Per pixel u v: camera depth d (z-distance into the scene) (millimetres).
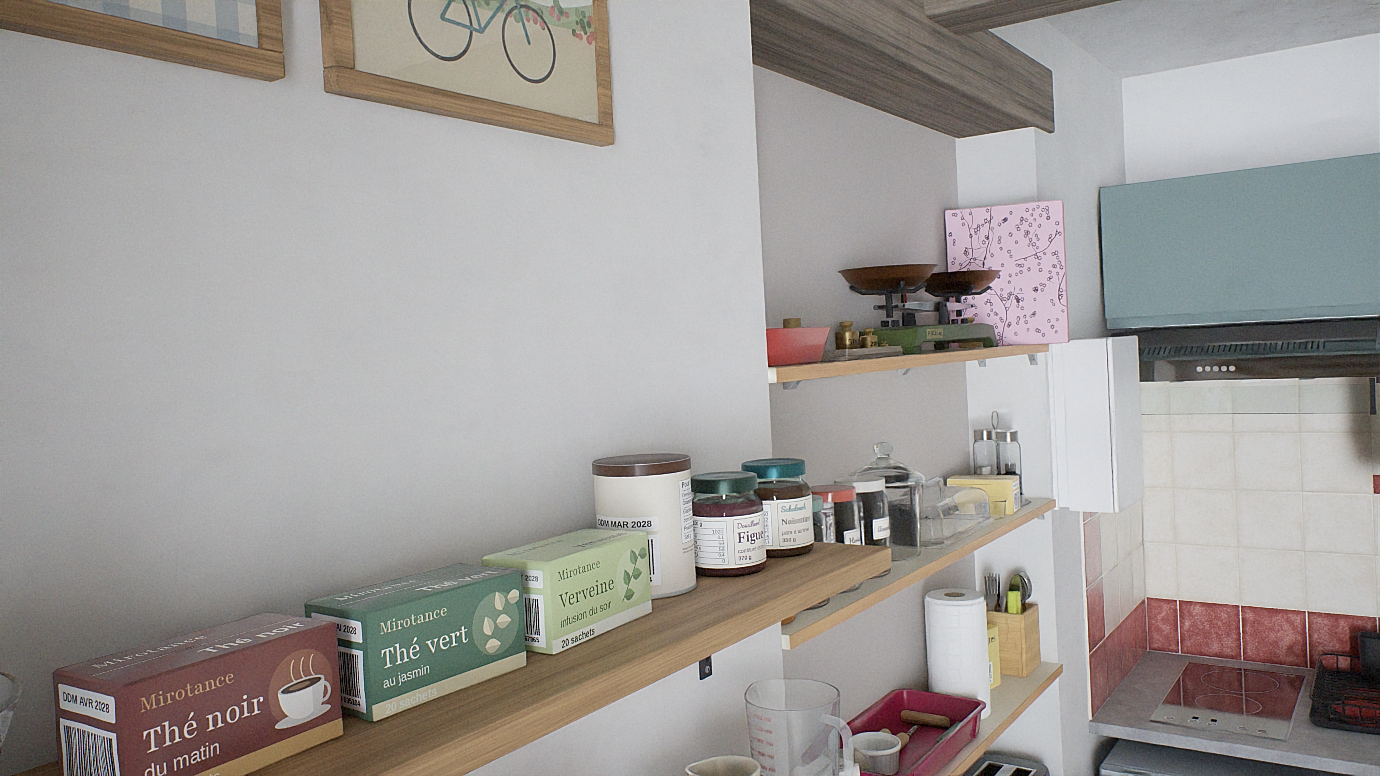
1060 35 2517
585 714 735
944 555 1799
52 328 649
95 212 672
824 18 1483
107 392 675
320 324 807
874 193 2056
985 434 2315
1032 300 2241
